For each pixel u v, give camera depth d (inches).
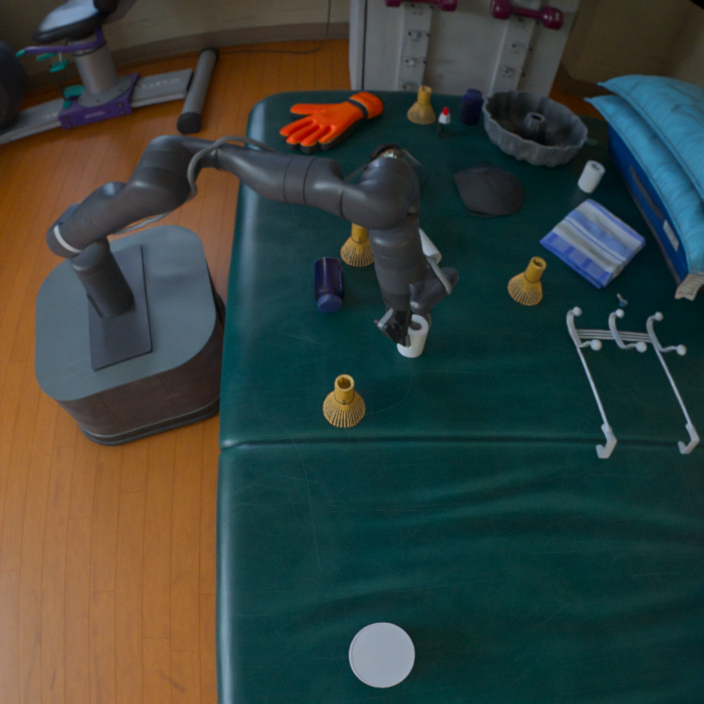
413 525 35.55
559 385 37.46
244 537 35.19
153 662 53.05
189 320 47.37
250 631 34.08
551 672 33.66
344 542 35.22
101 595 54.28
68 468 56.92
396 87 53.69
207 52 68.85
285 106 43.57
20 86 57.55
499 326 38.41
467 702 33.31
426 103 41.14
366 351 37.76
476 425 36.77
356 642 31.45
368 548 35.18
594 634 34.19
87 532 55.54
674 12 46.05
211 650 53.36
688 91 28.61
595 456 36.38
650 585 34.67
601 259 39.30
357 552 35.09
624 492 35.91
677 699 33.16
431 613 34.37
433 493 35.80
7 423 58.06
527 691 33.44
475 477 36.02
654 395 37.49
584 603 34.42
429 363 37.67
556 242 39.51
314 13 68.04
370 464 36.16
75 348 46.95
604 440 36.70
